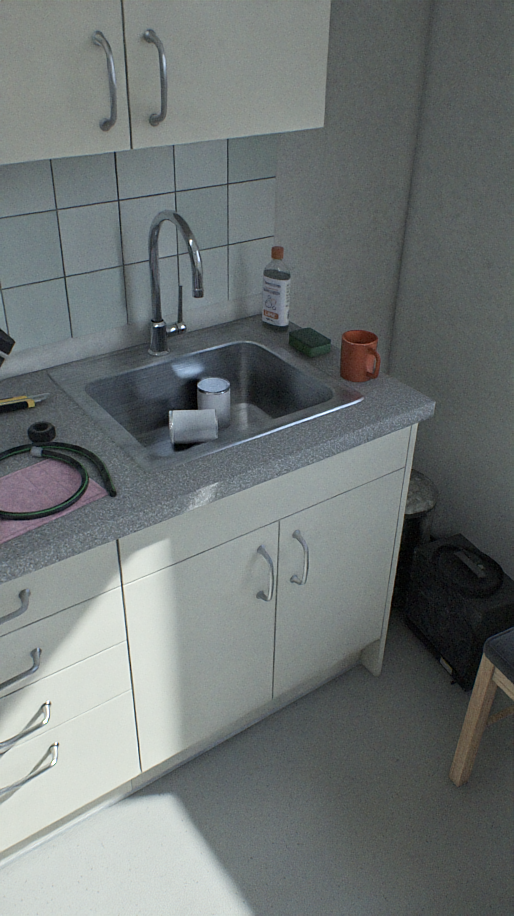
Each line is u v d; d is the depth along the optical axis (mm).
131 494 1367
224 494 1427
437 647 2223
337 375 1775
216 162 1789
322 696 2119
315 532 1708
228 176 1824
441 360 2292
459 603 2120
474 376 2203
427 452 2463
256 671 1821
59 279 1696
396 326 2408
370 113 1991
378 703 2102
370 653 2164
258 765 1934
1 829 1551
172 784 1886
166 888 1674
